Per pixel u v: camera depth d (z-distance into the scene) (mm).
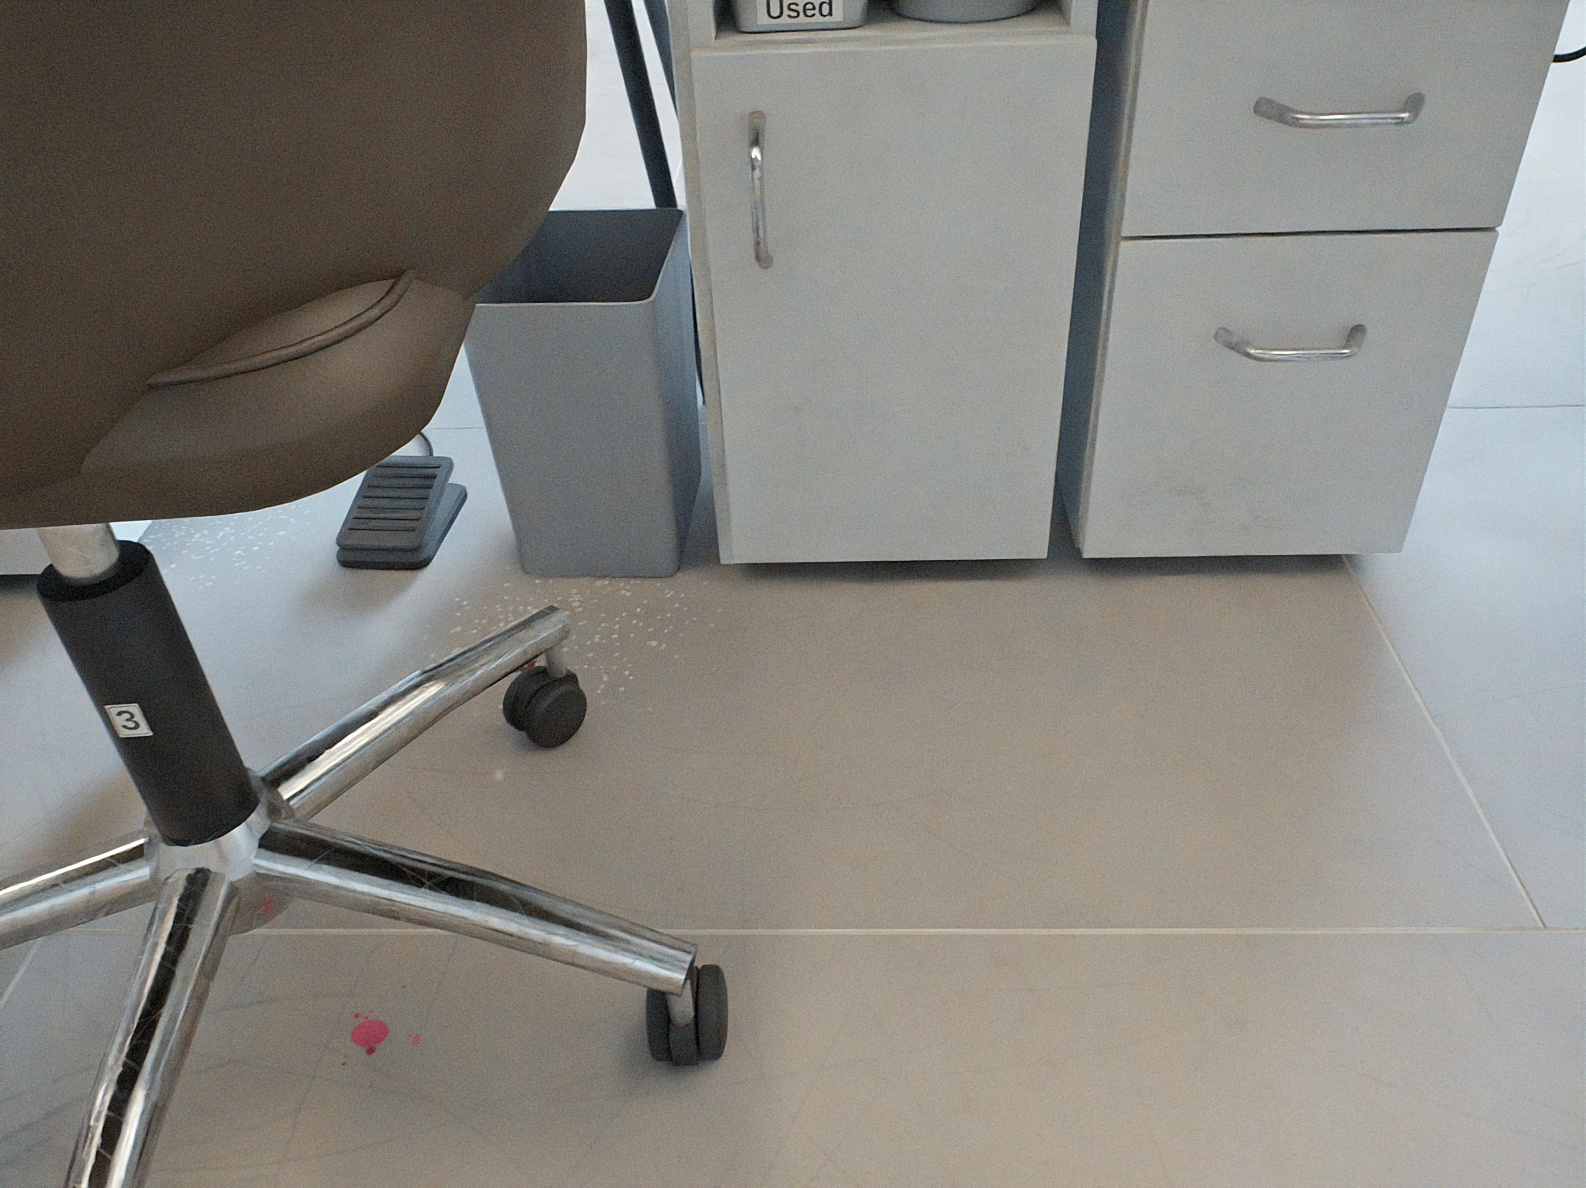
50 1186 640
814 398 918
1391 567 1014
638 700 923
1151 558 1037
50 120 264
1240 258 843
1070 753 861
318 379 327
